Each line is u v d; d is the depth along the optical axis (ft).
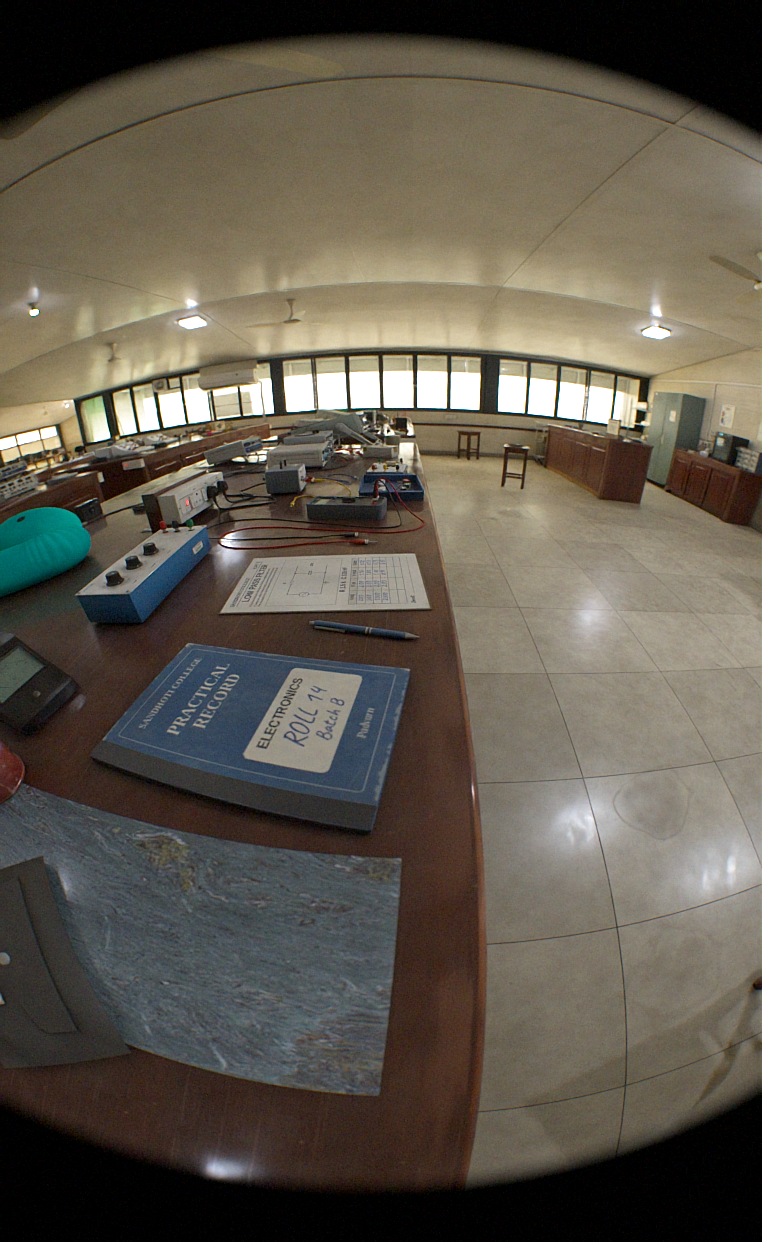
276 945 0.588
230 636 1.659
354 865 0.788
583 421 20.645
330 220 5.115
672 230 3.123
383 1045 0.357
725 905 1.925
